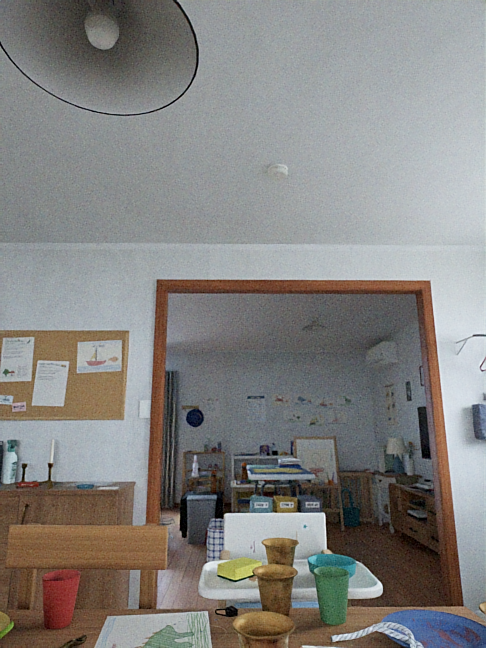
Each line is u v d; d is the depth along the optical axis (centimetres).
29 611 97.3
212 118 192.4
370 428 717.4
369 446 711.0
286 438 711.8
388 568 379.5
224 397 725.0
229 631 87.4
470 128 199.0
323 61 162.8
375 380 711.5
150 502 282.5
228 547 147.9
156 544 110.2
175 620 92.4
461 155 218.5
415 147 212.3
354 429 716.6
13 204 265.1
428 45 156.1
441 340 310.9
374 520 583.1
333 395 728.5
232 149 213.6
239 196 256.4
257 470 444.6
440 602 304.2
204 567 120.1
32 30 78.2
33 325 308.7
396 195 255.5
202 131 200.7
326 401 725.9
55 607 88.7
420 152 216.1
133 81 89.9
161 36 80.1
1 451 283.0
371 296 447.3
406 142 208.6
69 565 109.8
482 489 288.7
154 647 80.9
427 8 142.5
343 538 485.6
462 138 205.8
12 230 299.4
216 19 146.2
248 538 148.6
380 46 156.5
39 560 110.3
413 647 75.0
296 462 490.8
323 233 304.5
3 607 230.5
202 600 308.3
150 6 74.2
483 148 213.1
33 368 300.8
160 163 224.7
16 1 72.1
